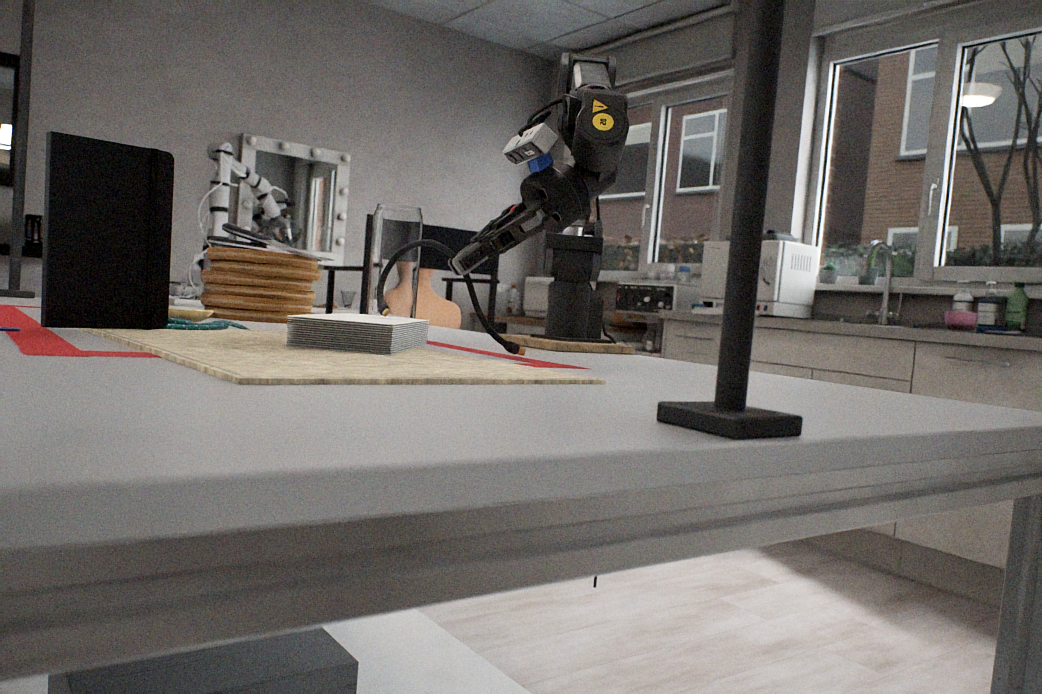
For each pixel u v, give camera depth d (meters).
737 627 2.284
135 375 0.482
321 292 4.661
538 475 0.334
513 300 5.237
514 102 5.319
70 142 0.737
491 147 5.248
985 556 2.592
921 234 3.473
